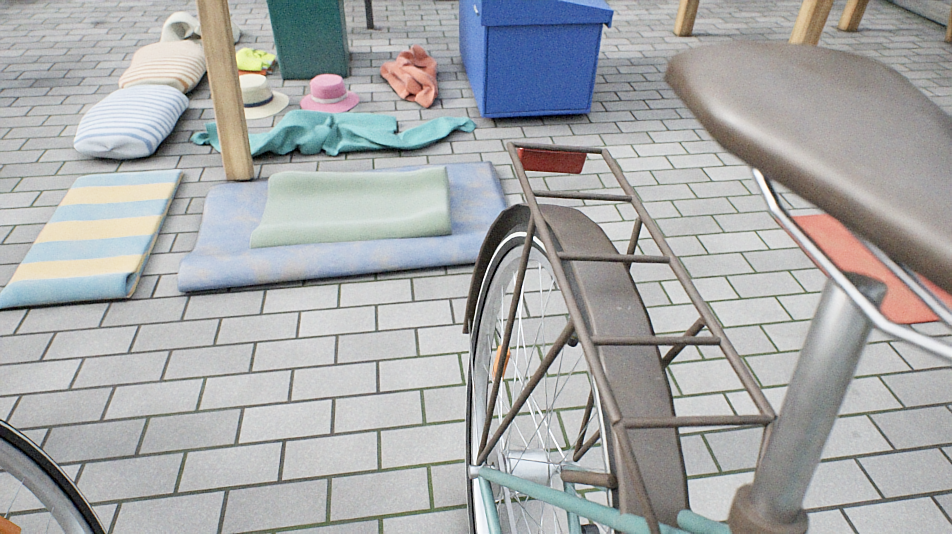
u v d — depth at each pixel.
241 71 2.743
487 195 1.989
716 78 0.304
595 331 0.540
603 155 0.741
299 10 2.556
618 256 0.569
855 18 3.390
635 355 0.532
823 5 2.249
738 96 0.291
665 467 0.491
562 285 0.521
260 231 1.718
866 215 0.250
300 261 1.643
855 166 0.257
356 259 1.662
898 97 0.305
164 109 2.275
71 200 1.913
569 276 0.635
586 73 2.334
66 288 1.554
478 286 1.096
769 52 0.319
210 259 1.626
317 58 2.696
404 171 2.061
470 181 2.048
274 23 2.572
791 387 0.322
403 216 1.818
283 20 2.572
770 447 0.336
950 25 3.245
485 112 2.383
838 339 0.296
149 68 2.525
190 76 2.549
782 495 0.333
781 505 0.335
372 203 1.877
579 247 0.625
